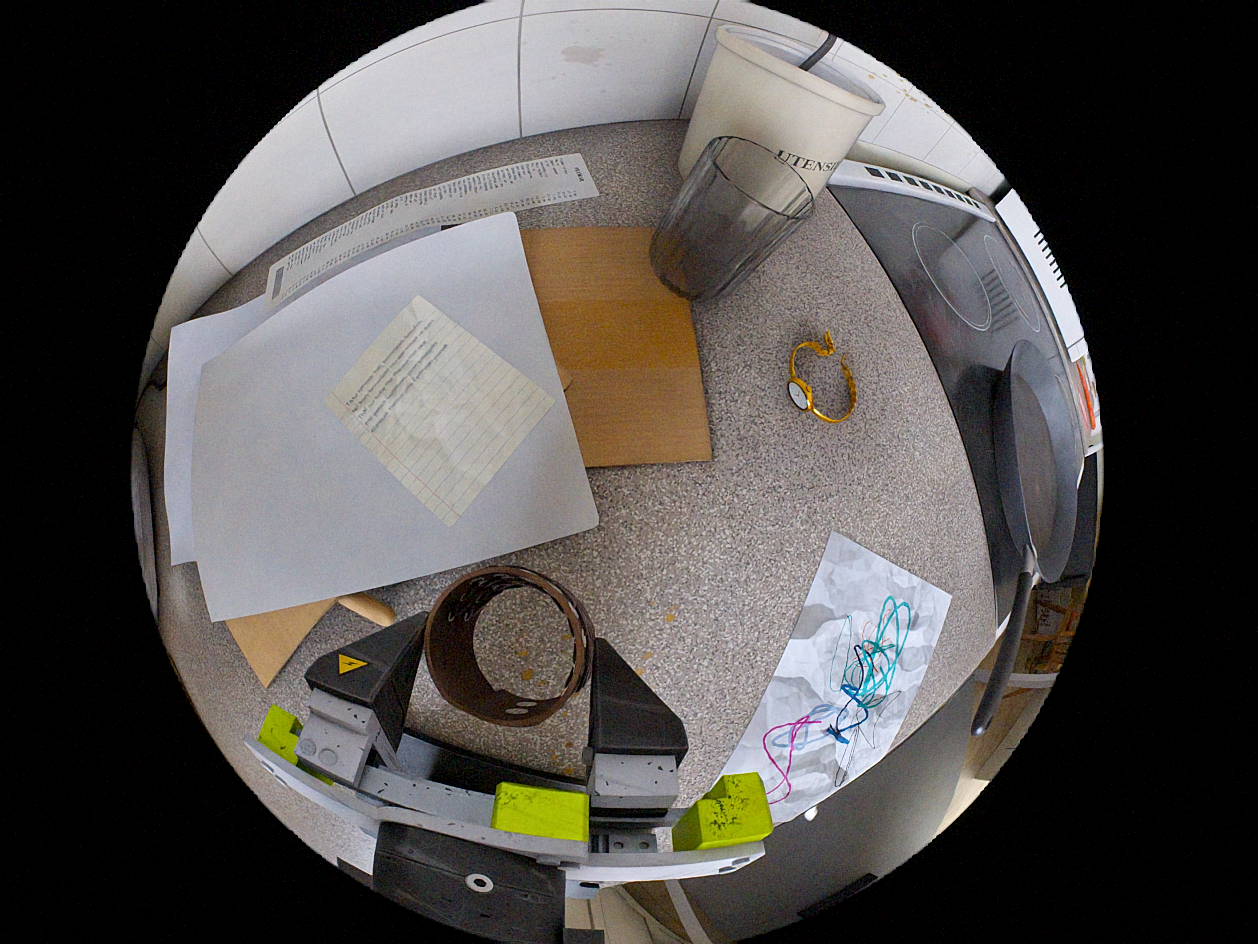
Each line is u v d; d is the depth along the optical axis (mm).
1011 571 282
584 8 136
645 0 130
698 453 246
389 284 235
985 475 292
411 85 169
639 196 280
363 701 95
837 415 267
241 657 189
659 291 261
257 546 189
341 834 168
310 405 218
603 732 104
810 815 831
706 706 226
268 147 123
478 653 218
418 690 209
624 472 244
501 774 197
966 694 943
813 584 245
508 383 235
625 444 242
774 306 275
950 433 280
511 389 234
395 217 248
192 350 196
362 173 236
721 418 256
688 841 83
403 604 217
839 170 321
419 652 139
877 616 246
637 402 247
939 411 282
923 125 274
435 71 165
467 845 62
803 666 235
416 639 136
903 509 262
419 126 219
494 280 246
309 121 136
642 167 287
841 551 250
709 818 82
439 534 216
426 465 221
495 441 229
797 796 218
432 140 241
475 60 171
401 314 234
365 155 218
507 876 58
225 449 201
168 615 171
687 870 77
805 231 294
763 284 278
